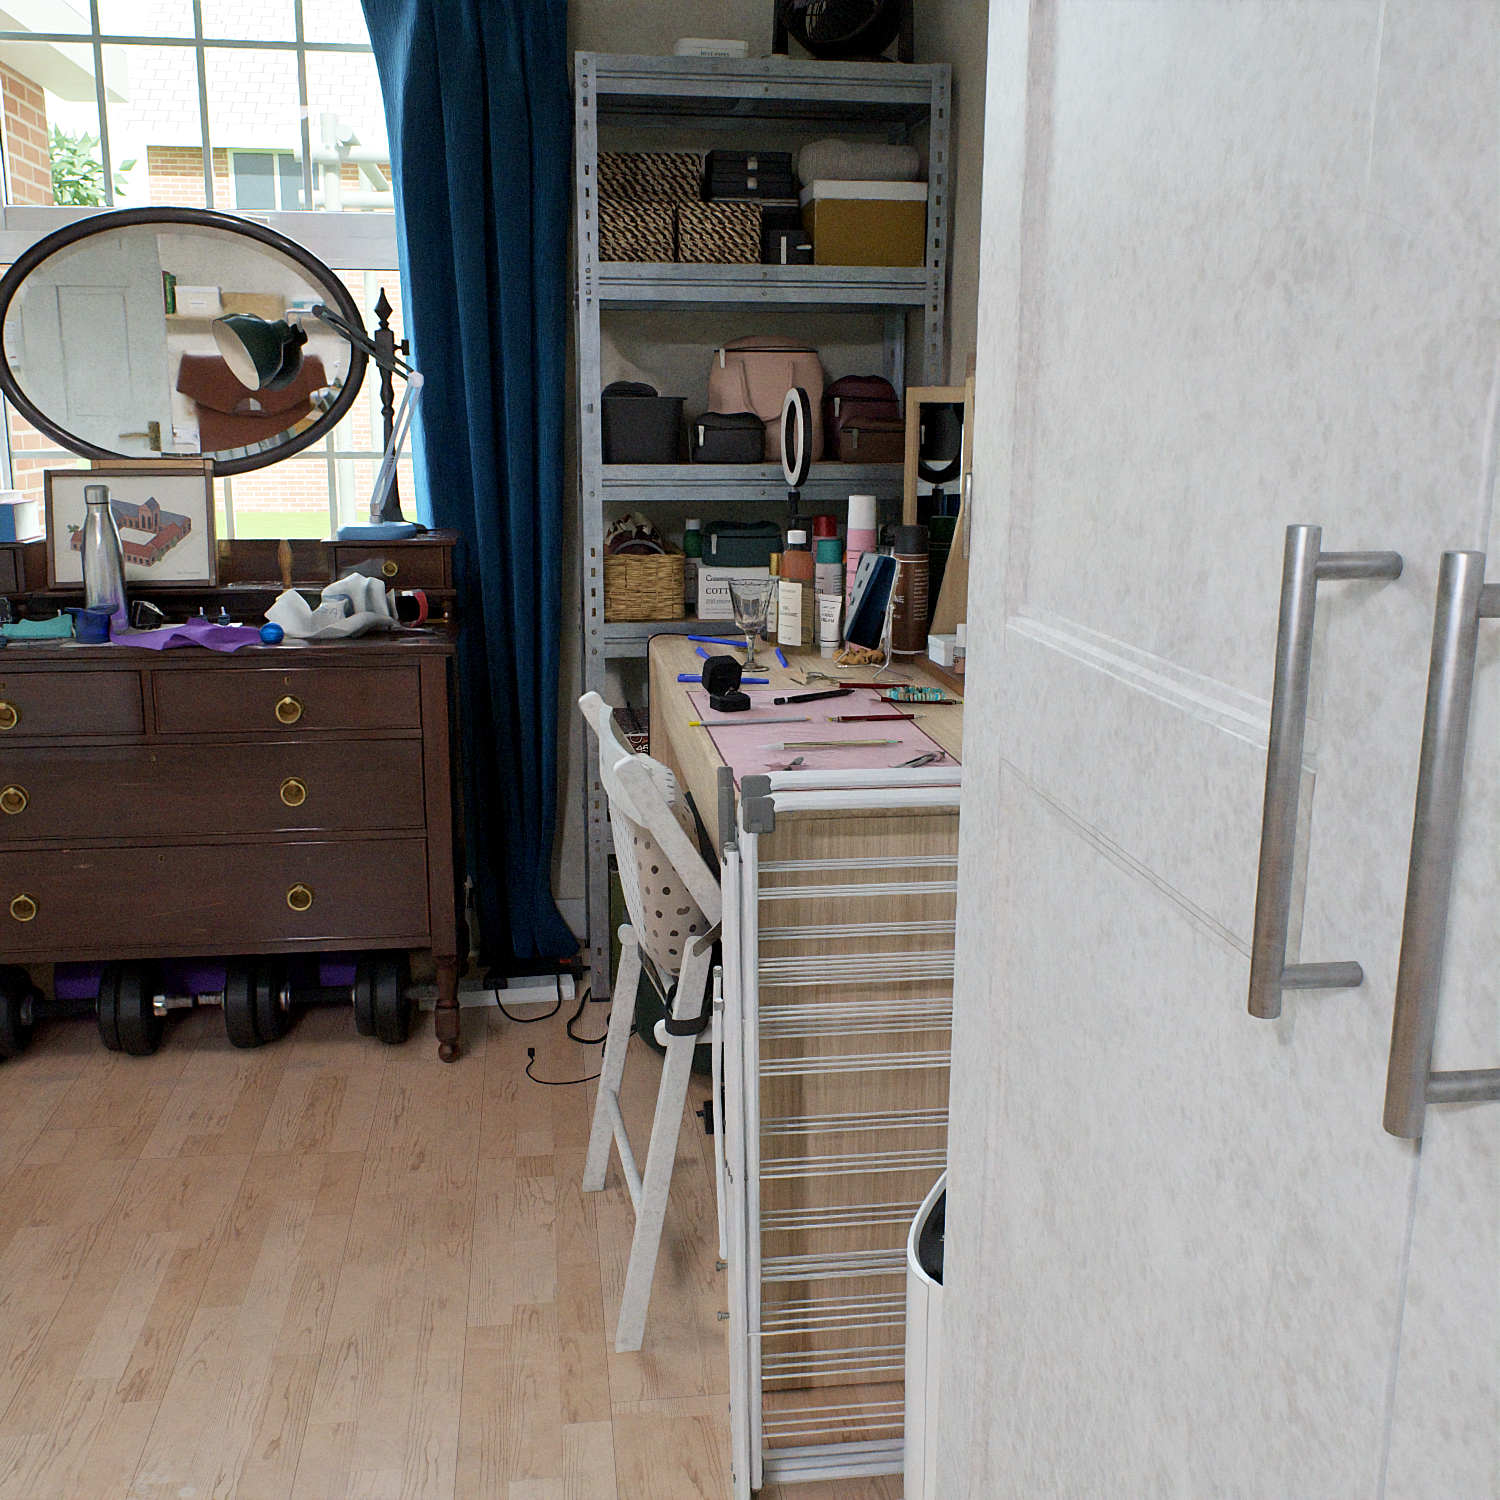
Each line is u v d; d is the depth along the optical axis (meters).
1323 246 0.510
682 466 2.921
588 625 2.961
